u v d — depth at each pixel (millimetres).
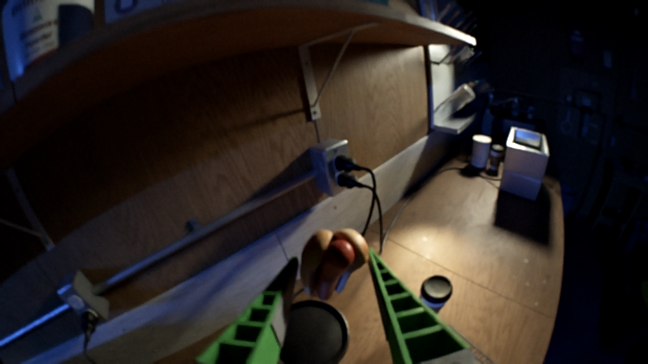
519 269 376
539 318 242
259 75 347
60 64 50
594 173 949
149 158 264
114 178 229
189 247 340
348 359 324
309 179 460
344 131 516
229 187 370
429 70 712
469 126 1237
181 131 289
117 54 93
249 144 374
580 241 945
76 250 184
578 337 396
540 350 181
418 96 706
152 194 279
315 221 517
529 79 1294
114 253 240
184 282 340
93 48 65
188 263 344
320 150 435
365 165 602
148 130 253
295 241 492
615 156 685
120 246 248
